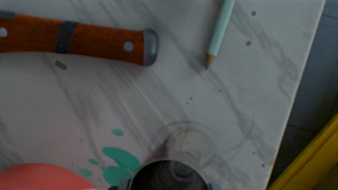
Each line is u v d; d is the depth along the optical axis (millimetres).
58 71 344
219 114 320
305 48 298
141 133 337
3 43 339
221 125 321
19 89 356
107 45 320
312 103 1117
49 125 355
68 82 344
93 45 323
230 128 320
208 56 308
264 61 306
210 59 309
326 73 1096
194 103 323
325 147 917
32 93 353
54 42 329
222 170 328
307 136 1135
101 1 326
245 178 324
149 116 333
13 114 361
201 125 325
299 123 1134
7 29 334
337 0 1060
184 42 317
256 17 302
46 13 338
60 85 346
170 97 327
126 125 339
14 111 360
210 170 330
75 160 355
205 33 312
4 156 371
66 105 348
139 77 330
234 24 306
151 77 327
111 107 339
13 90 357
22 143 364
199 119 325
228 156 325
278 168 1168
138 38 313
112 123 342
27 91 354
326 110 1112
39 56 346
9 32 334
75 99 345
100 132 345
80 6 330
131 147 342
